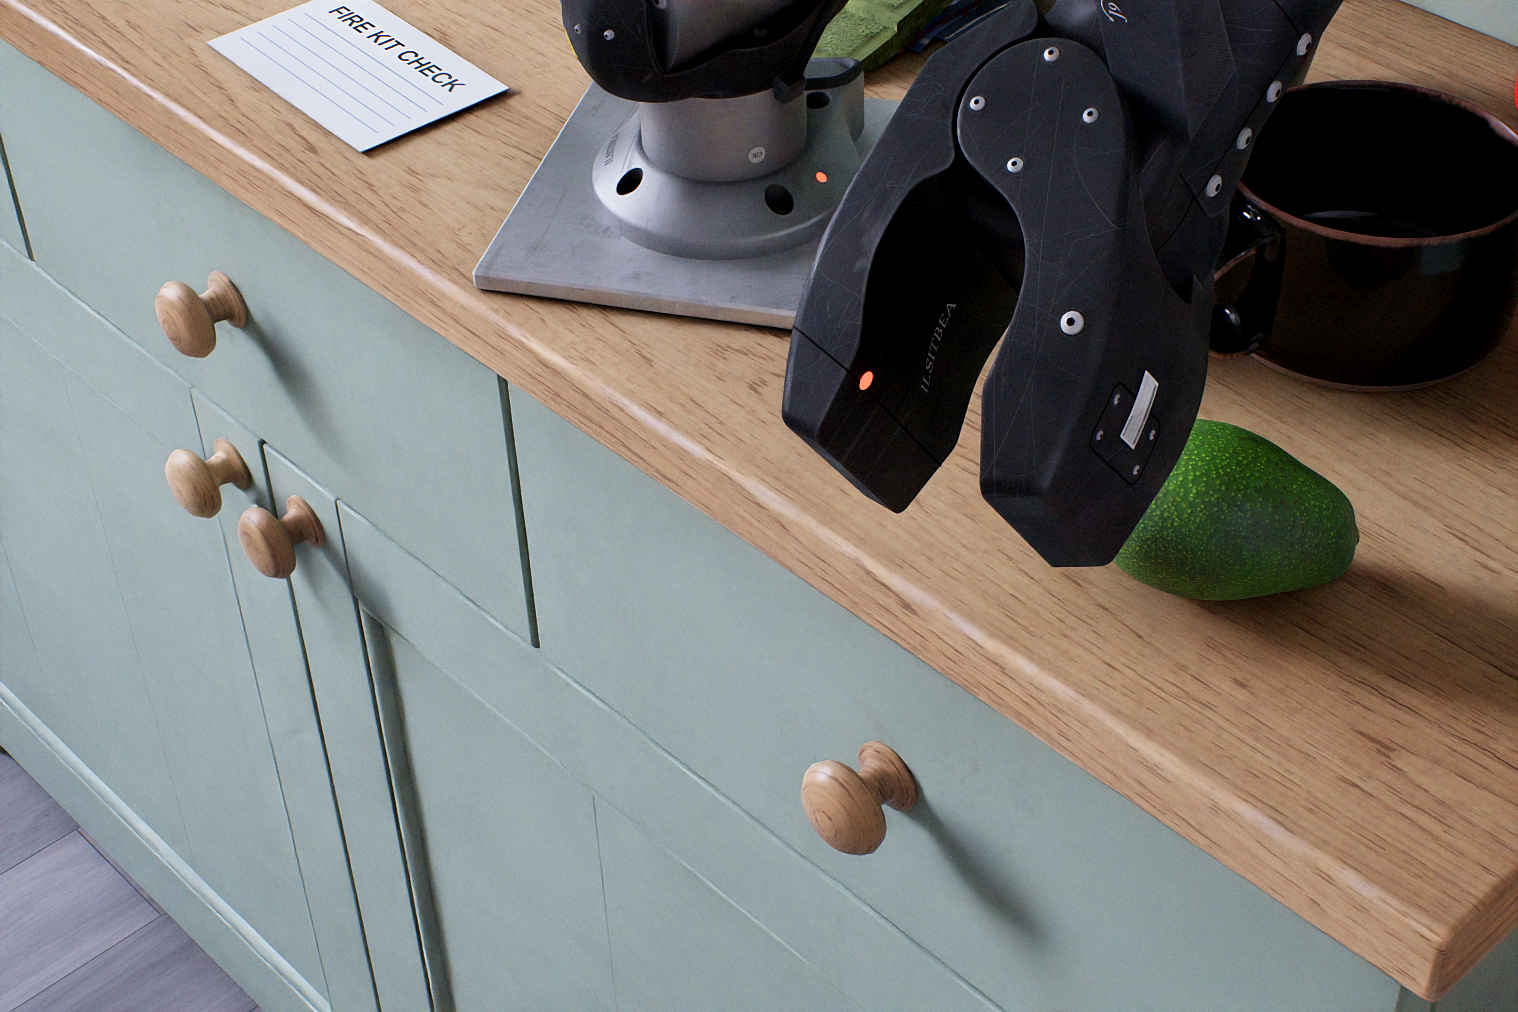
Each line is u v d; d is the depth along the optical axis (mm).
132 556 1443
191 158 1054
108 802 1722
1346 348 846
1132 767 744
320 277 1049
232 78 1062
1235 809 715
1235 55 623
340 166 1003
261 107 1042
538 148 1009
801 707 911
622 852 1114
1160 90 600
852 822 858
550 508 988
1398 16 1070
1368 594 782
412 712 1226
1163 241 629
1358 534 774
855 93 976
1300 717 740
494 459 1005
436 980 1377
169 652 1476
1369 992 733
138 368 1267
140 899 1859
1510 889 689
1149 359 616
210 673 1436
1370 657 759
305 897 1482
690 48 866
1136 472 626
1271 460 752
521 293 924
